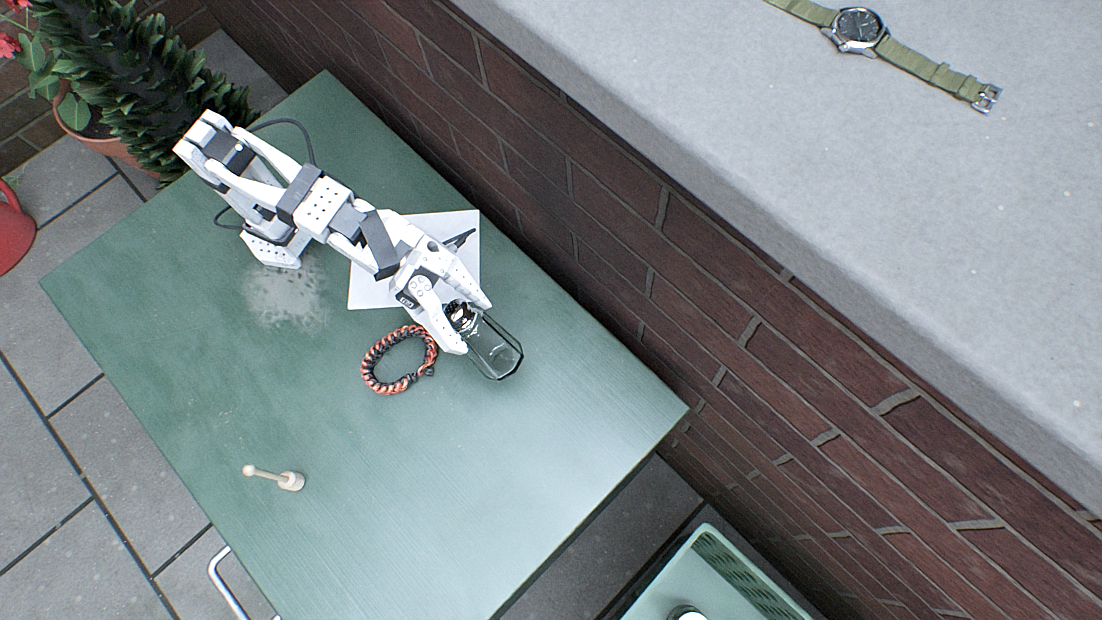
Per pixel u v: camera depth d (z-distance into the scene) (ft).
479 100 2.148
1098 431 0.994
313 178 1.972
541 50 1.401
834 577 3.072
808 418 1.943
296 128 2.989
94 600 4.109
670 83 1.267
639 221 1.861
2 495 4.381
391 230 2.026
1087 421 0.999
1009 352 1.043
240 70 5.600
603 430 2.418
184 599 4.082
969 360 1.059
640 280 2.203
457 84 2.199
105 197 5.201
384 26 2.349
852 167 1.179
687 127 1.233
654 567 3.921
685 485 4.171
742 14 1.320
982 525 1.590
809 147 1.199
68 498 4.349
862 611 3.129
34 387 4.648
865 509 2.120
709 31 1.308
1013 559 1.595
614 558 4.037
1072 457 1.027
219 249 2.782
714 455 3.161
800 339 1.623
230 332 2.640
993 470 1.379
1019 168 1.160
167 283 2.736
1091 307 1.062
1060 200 1.134
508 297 2.630
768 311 1.648
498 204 2.900
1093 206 1.126
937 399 1.348
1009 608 1.819
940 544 1.863
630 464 2.369
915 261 1.107
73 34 3.028
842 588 3.106
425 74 2.383
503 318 2.599
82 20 2.954
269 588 2.280
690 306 2.026
